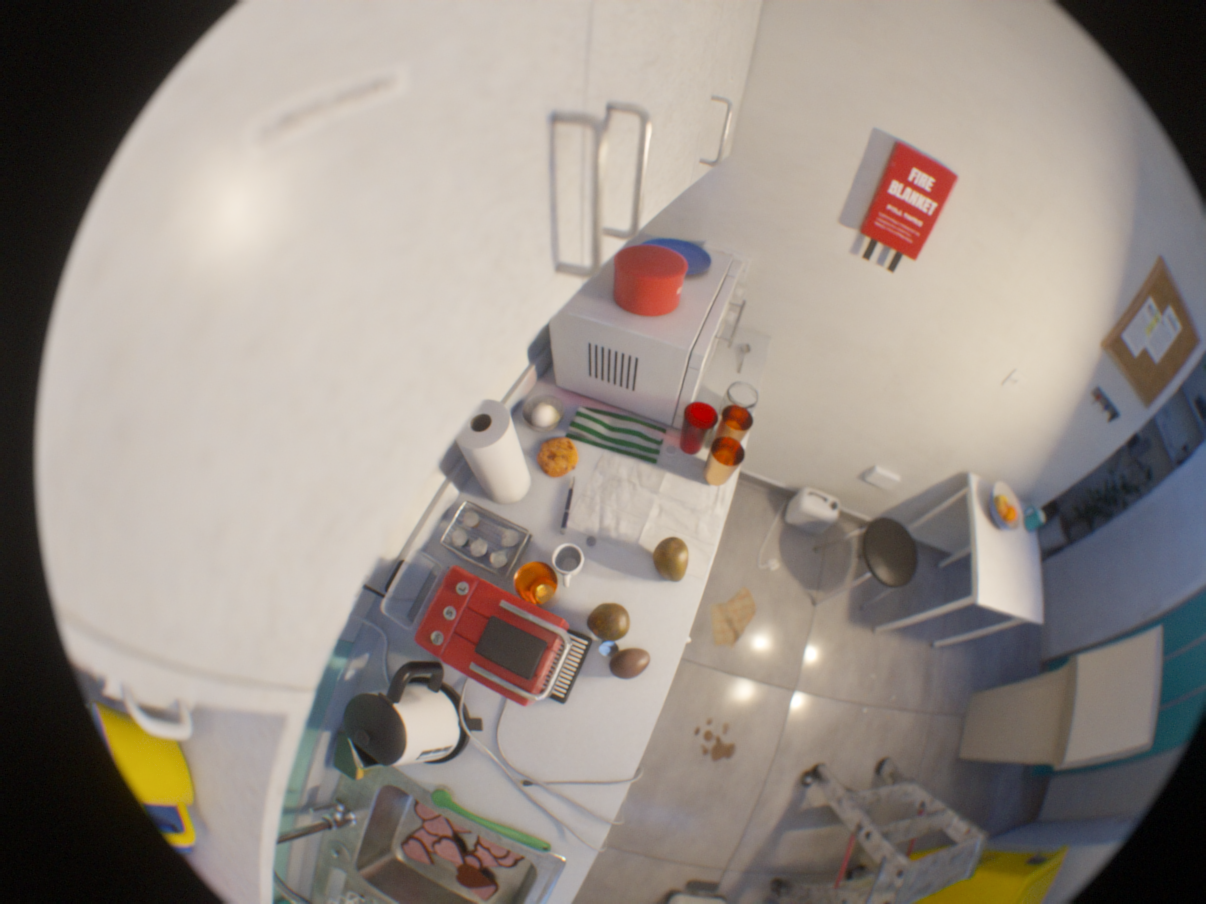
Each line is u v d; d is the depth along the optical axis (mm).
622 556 766
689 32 240
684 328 753
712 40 301
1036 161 346
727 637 1512
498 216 185
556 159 204
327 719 434
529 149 174
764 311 1136
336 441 137
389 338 150
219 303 58
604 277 831
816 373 1248
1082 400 713
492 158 152
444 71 87
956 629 1555
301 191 69
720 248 993
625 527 800
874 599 1499
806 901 635
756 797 1124
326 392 123
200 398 61
